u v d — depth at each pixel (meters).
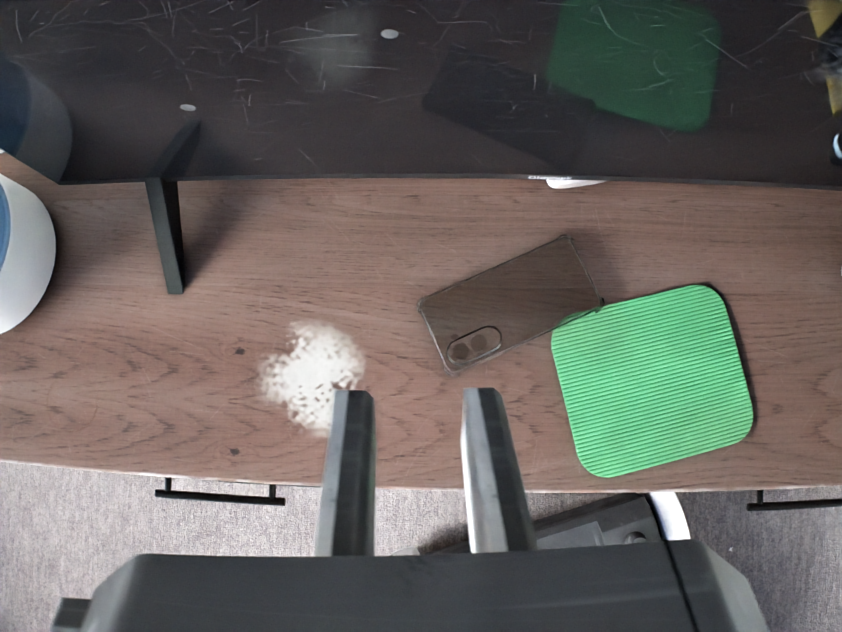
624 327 0.633
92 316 0.671
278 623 0.090
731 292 0.635
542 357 0.636
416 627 0.090
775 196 0.648
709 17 0.333
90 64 0.396
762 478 0.603
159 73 0.412
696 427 0.613
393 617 0.091
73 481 1.507
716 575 0.097
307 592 0.095
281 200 0.679
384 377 0.642
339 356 0.648
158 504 1.486
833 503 0.698
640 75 0.402
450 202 0.667
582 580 0.096
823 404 0.610
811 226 0.640
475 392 0.159
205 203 0.684
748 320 0.629
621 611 0.091
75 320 0.672
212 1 0.336
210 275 0.670
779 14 0.321
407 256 0.661
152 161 0.567
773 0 0.310
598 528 1.238
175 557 0.099
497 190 0.666
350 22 0.358
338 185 0.678
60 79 0.414
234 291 0.666
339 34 0.370
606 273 0.646
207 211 0.682
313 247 0.668
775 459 0.605
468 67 0.405
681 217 0.650
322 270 0.664
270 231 0.674
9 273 0.598
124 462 0.644
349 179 0.678
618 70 0.398
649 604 0.092
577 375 0.629
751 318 0.629
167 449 0.644
